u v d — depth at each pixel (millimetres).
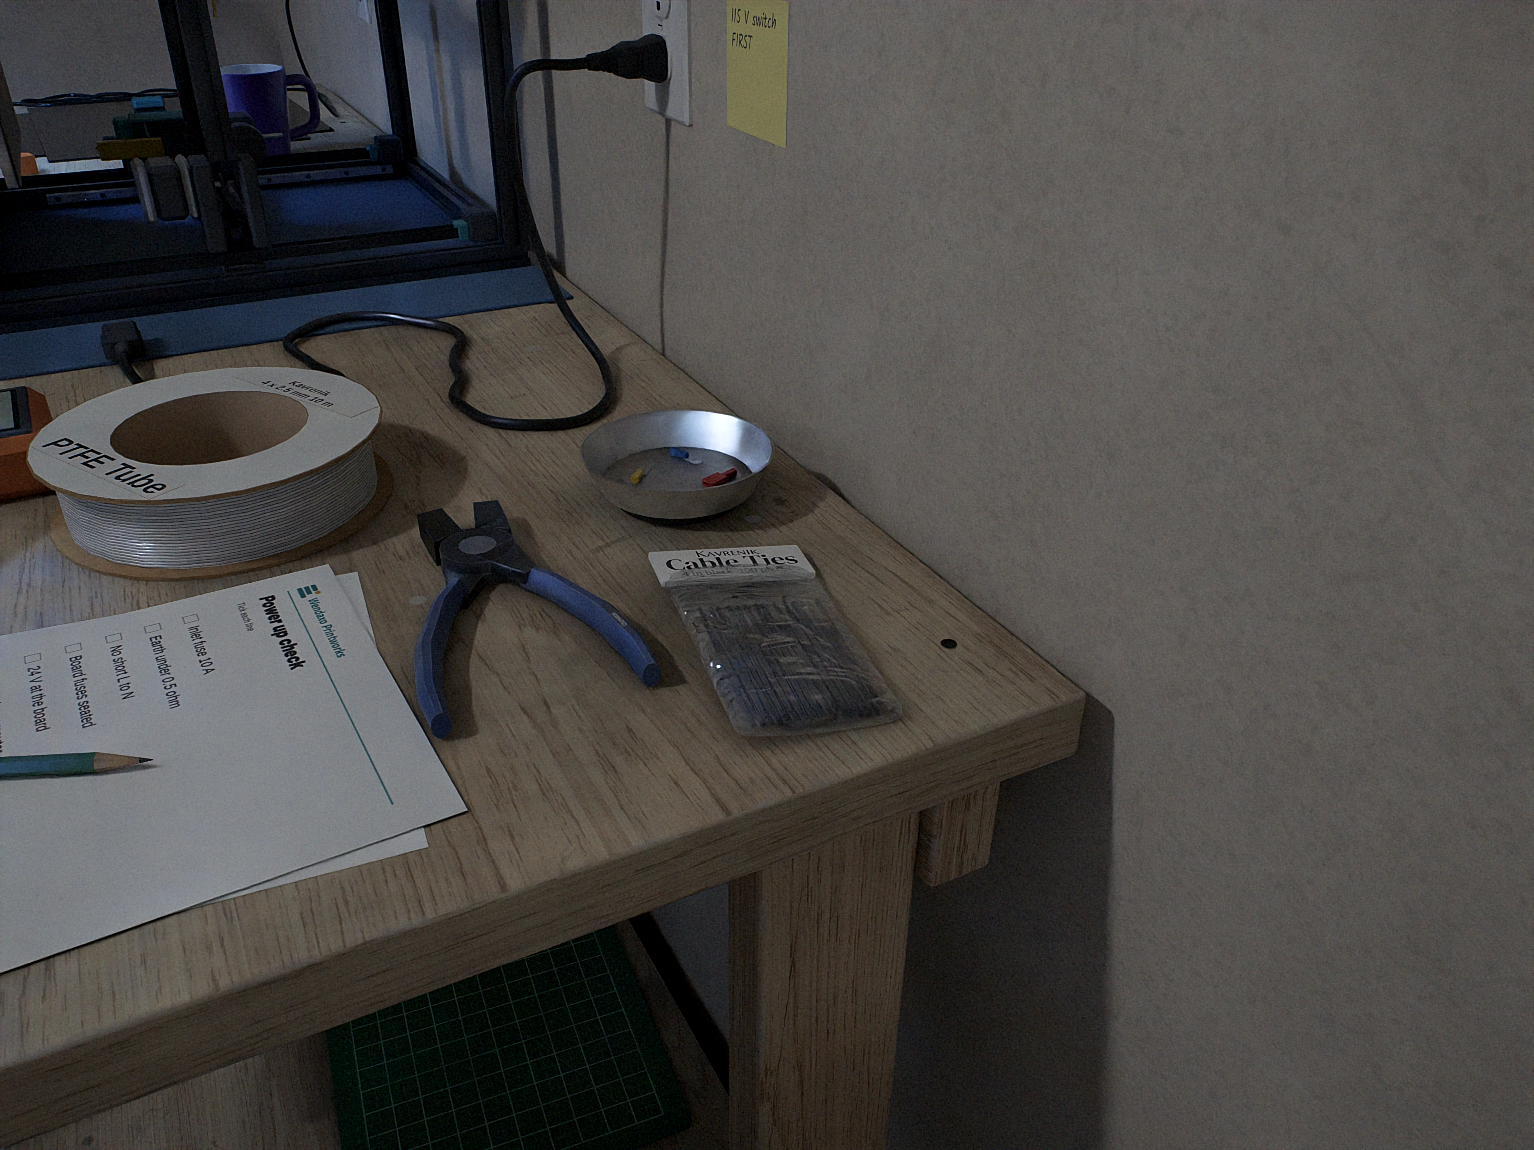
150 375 845
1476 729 390
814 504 691
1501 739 383
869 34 597
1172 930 550
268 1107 1120
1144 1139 607
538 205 1123
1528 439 354
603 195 969
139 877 433
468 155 1296
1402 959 438
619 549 644
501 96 997
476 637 570
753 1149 667
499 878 437
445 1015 1208
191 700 523
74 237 1127
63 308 914
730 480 689
